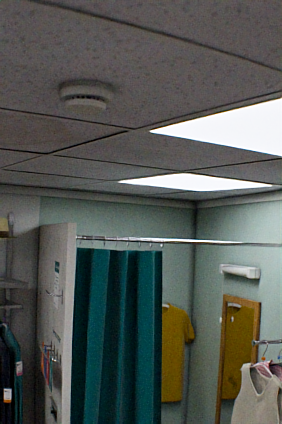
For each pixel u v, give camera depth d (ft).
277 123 4.080
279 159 5.853
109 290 7.675
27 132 4.974
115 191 11.102
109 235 11.574
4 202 10.314
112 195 11.587
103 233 11.496
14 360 8.716
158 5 2.081
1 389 8.400
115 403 7.309
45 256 9.536
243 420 7.467
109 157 6.376
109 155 6.204
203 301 12.101
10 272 10.304
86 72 3.013
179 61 2.779
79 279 7.588
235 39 2.411
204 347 11.860
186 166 6.884
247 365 7.519
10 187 10.346
